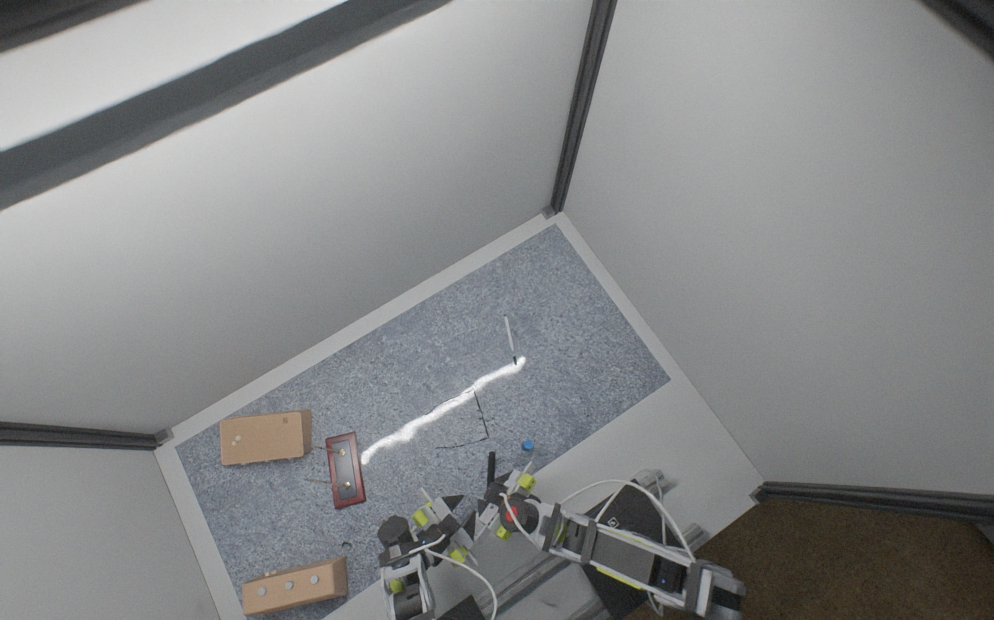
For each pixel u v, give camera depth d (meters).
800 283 0.828
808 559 1.981
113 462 1.174
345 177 0.889
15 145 0.375
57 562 0.913
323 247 1.034
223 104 0.397
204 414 1.359
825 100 0.628
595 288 1.469
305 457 1.324
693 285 1.117
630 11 0.841
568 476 1.312
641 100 0.938
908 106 0.554
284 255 0.981
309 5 0.594
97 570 0.977
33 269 0.692
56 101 0.535
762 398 1.113
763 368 1.048
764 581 1.956
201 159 0.689
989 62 0.481
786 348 0.948
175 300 0.910
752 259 0.900
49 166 0.370
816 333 0.857
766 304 0.931
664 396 1.375
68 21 0.458
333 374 1.391
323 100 0.720
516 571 1.212
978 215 0.552
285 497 1.294
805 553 1.987
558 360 1.404
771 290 0.899
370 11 0.415
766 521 2.021
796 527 2.015
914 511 0.839
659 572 0.961
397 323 1.436
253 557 1.252
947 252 0.599
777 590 1.948
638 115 0.969
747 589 1.948
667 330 1.348
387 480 1.307
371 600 1.225
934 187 0.574
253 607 1.121
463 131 0.971
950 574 1.971
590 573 1.201
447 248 1.378
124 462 1.207
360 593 1.229
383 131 0.845
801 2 0.593
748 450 1.302
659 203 1.065
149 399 1.157
